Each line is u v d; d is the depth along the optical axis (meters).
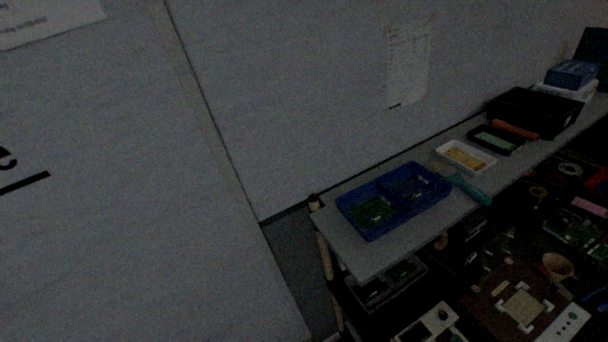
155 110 0.408
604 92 0.806
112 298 0.554
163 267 0.577
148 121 0.411
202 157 0.489
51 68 0.319
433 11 0.557
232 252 0.655
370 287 0.801
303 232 0.743
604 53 0.765
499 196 0.985
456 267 0.799
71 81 0.336
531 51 0.828
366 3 0.477
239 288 0.744
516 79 0.872
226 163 0.506
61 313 0.512
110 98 0.369
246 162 0.540
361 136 0.654
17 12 0.276
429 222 0.539
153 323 0.656
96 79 0.349
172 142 0.448
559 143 0.650
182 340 0.751
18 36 0.287
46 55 0.310
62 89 0.336
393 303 0.753
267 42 0.435
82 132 0.373
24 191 0.373
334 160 0.654
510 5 0.663
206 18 0.375
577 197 0.902
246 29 0.409
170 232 0.539
